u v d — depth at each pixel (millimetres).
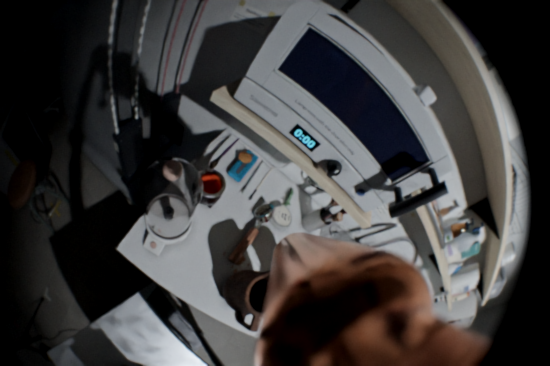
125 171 655
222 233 586
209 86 615
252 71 253
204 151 665
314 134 294
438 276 641
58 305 683
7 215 542
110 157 1045
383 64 142
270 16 316
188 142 946
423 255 637
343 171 318
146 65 621
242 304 387
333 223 810
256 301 505
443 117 252
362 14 195
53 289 711
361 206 352
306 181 755
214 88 615
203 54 505
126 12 191
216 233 578
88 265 966
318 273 51
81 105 698
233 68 516
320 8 121
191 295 478
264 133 339
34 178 526
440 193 163
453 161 303
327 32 149
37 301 551
